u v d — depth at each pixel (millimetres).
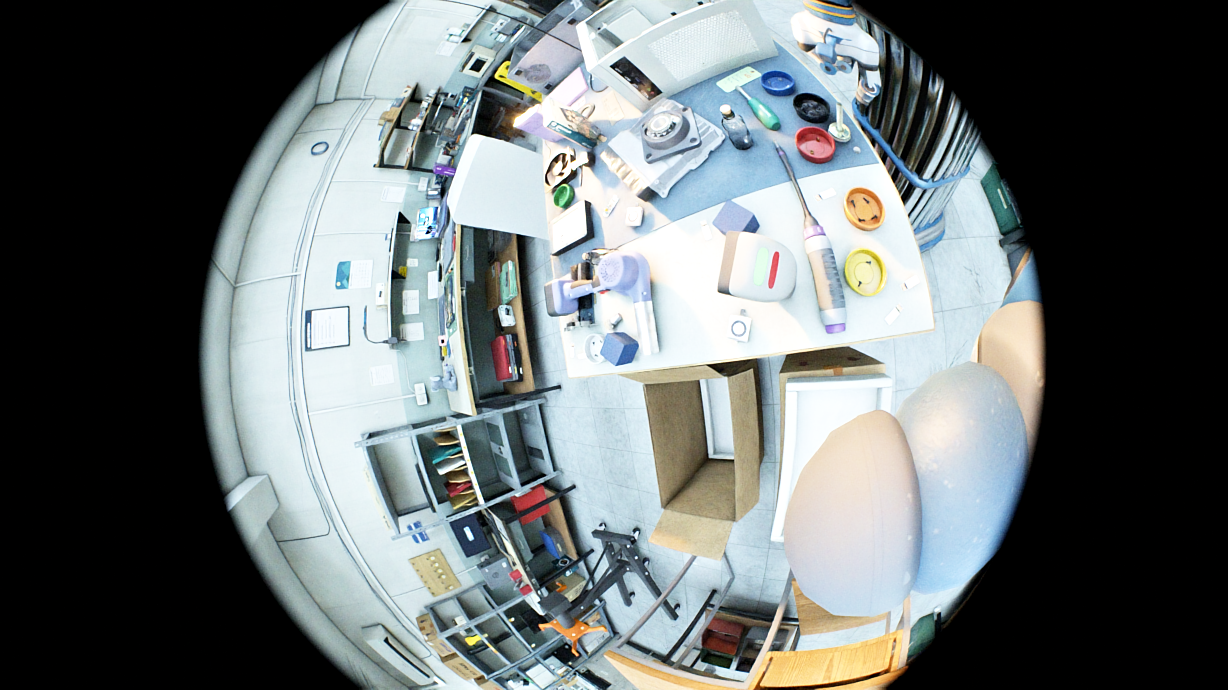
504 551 1599
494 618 1507
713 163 366
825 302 272
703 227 402
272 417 529
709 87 320
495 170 1048
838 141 210
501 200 1214
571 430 1987
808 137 243
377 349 1402
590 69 285
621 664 449
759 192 330
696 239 417
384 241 1425
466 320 1467
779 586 964
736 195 355
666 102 357
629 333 536
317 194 753
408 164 1402
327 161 709
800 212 296
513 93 1849
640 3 208
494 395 2117
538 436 2116
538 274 2054
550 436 2205
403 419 1509
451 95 1273
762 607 1016
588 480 1939
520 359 1877
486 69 1209
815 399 494
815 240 264
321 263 955
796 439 527
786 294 224
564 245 599
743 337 377
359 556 819
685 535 714
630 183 435
